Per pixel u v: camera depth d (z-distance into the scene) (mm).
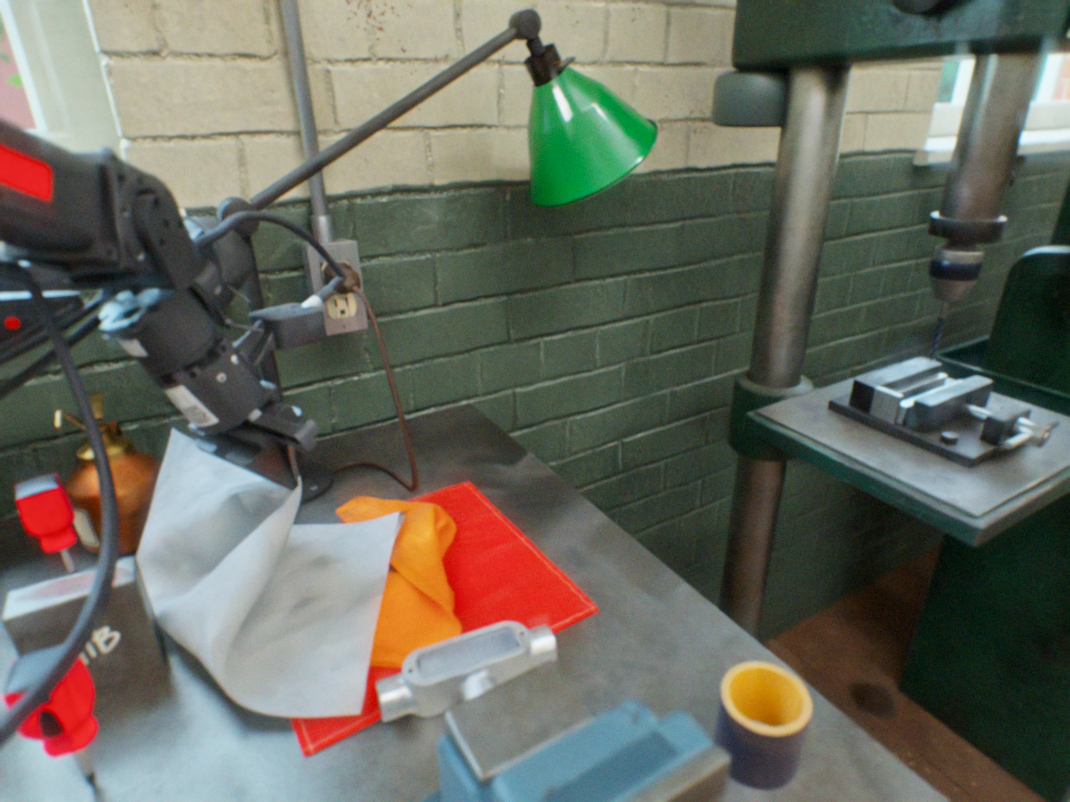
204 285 451
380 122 641
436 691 445
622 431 1149
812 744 432
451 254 865
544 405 1037
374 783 412
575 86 705
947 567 1367
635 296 1054
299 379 819
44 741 383
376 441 833
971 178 670
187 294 437
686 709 458
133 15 614
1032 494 654
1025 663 1271
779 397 942
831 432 773
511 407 1005
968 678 1382
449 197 835
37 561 622
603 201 958
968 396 758
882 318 1442
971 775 1351
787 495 1500
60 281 515
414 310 866
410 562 571
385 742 438
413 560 573
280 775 418
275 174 724
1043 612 1221
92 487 602
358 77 732
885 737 1435
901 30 655
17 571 609
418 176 806
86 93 770
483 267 896
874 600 1827
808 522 1593
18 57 744
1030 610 1241
